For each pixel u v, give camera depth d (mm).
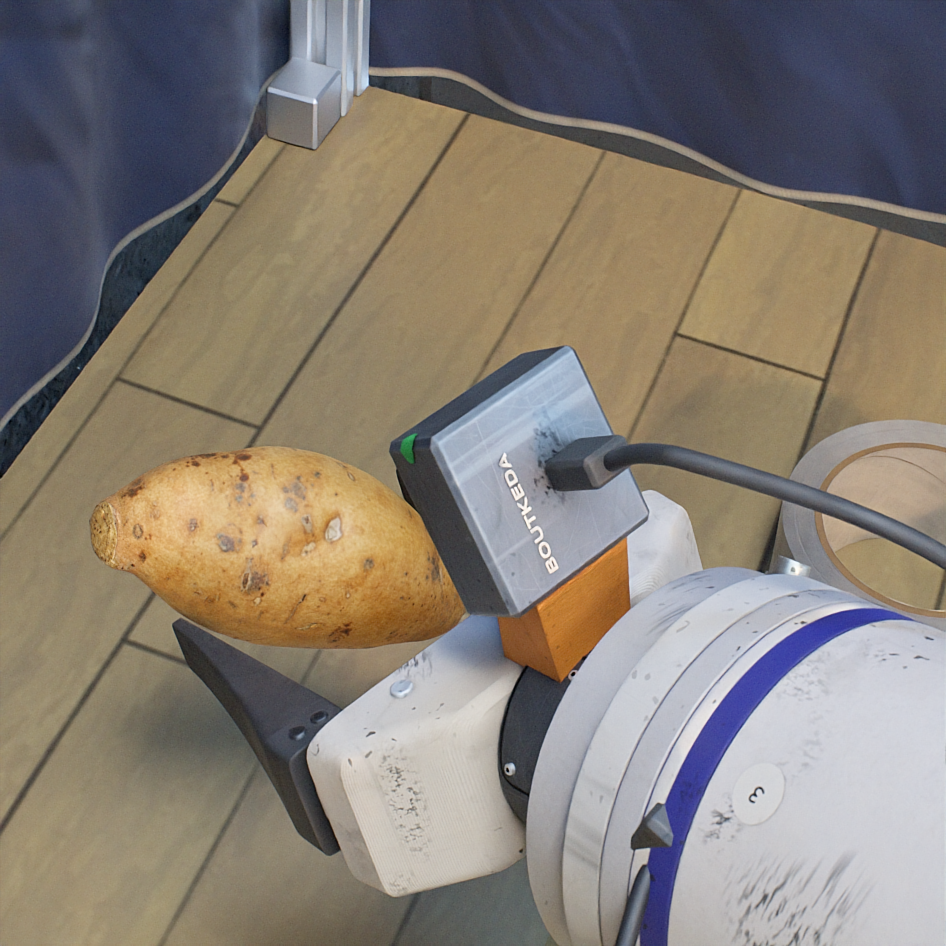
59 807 672
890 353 882
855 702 385
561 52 966
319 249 905
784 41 913
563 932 433
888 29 901
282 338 859
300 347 856
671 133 976
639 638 429
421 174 952
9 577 747
